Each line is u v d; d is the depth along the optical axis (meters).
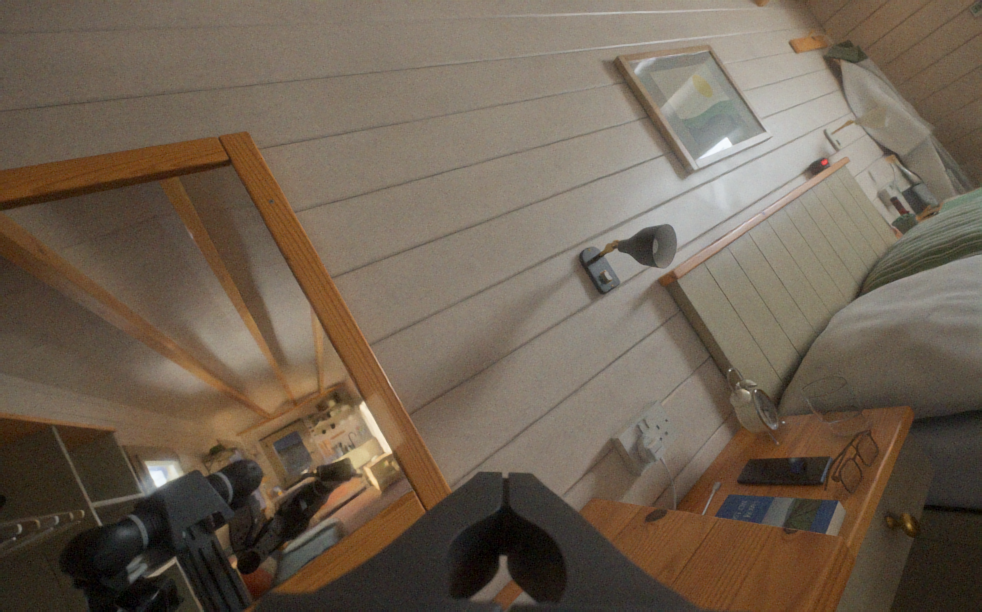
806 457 0.719
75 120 0.607
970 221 1.163
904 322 0.821
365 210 0.754
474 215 0.854
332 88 0.815
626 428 0.800
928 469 0.704
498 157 0.945
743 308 1.067
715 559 0.446
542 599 0.103
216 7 0.767
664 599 0.078
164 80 0.682
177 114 0.672
